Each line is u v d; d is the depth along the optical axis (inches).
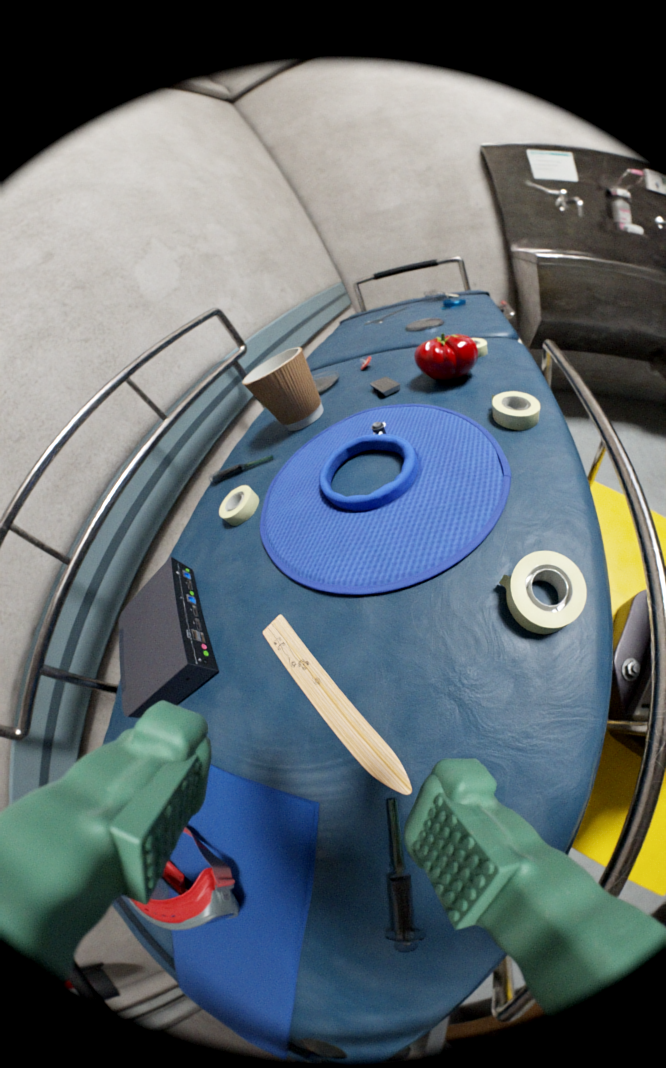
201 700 9.06
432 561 7.83
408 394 13.16
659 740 2.80
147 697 8.07
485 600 6.85
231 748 7.60
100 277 8.61
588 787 3.37
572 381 9.49
